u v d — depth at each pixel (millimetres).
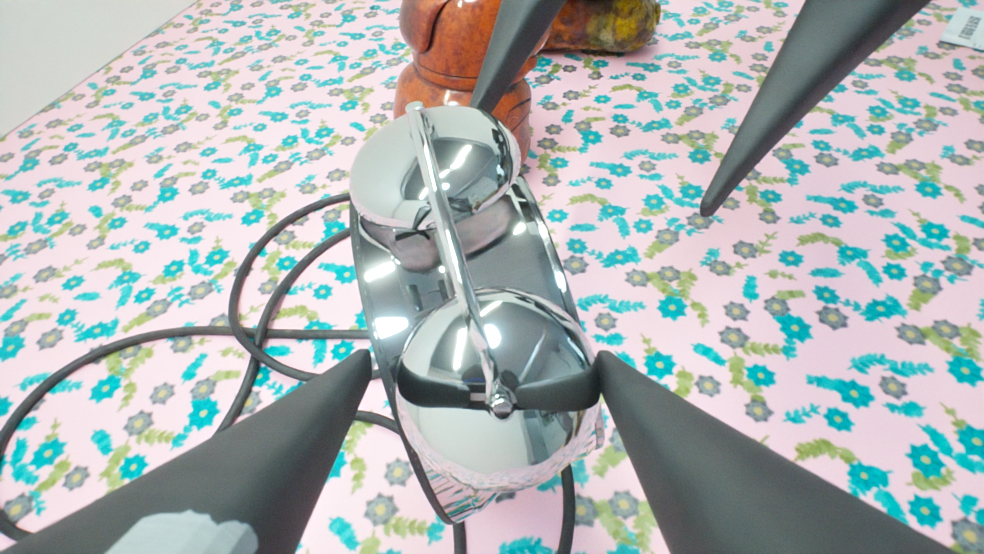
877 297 352
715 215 408
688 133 472
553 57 567
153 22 670
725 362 330
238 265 411
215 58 618
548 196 434
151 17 666
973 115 460
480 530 280
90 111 566
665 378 326
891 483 280
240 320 377
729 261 380
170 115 550
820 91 190
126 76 607
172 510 75
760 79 516
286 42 630
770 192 419
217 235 433
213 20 681
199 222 444
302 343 361
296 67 592
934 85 491
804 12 194
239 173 482
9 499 308
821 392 314
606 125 488
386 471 303
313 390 122
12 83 544
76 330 382
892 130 456
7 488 312
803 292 359
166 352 365
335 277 396
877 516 75
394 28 633
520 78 376
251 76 587
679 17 602
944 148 437
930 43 534
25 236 449
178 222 446
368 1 684
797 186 422
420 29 352
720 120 481
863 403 308
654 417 110
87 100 580
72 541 68
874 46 194
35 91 565
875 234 386
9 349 376
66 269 421
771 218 402
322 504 294
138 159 506
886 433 296
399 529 283
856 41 185
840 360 326
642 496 285
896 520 75
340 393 125
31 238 447
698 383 323
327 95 552
